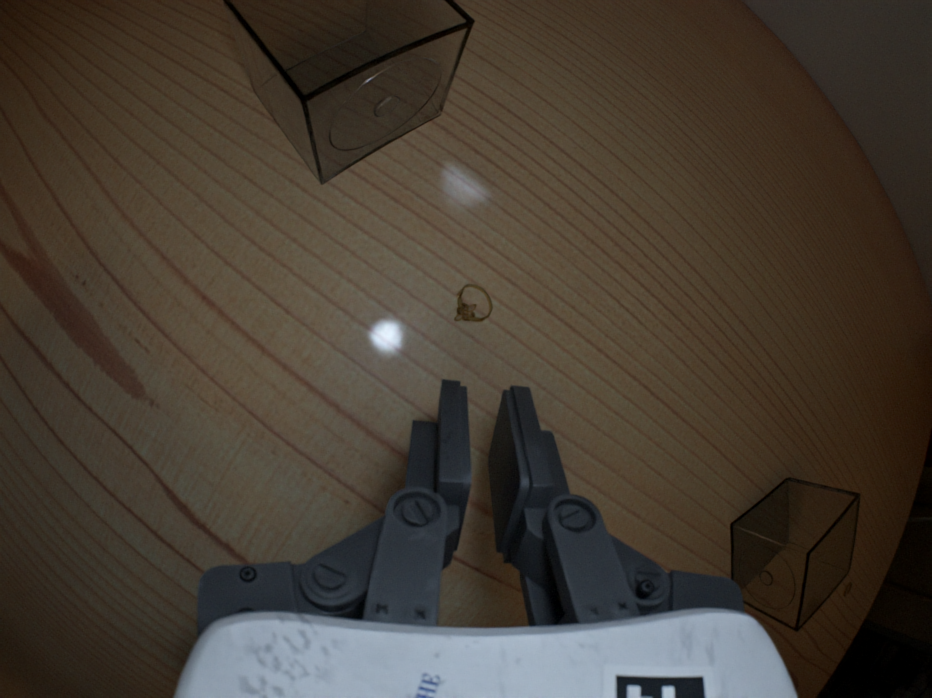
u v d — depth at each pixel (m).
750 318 0.250
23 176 0.142
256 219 0.182
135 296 0.166
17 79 0.132
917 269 0.378
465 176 0.207
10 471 0.135
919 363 0.365
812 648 0.290
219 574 0.061
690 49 0.257
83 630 0.138
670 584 0.070
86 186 0.157
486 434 0.204
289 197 0.186
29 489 0.139
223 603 0.056
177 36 0.170
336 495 0.186
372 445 0.191
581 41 0.230
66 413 0.152
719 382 0.240
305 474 0.183
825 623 0.294
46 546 0.139
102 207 0.161
